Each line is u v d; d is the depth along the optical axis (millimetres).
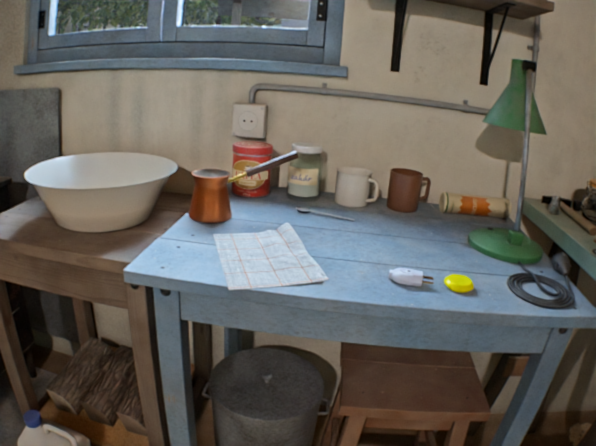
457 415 772
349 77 1083
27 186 1267
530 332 632
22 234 848
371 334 665
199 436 1221
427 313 600
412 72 1057
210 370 1385
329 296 619
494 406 1339
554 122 1038
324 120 1125
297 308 666
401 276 660
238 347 1256
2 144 1234
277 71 1073
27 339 1273
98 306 1404
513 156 1084
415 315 604
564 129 1038
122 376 1198
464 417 772
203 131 1173
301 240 817
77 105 1193
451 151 1105
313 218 942
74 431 929
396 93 1079
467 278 669
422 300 621
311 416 973
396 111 1094
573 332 1217
